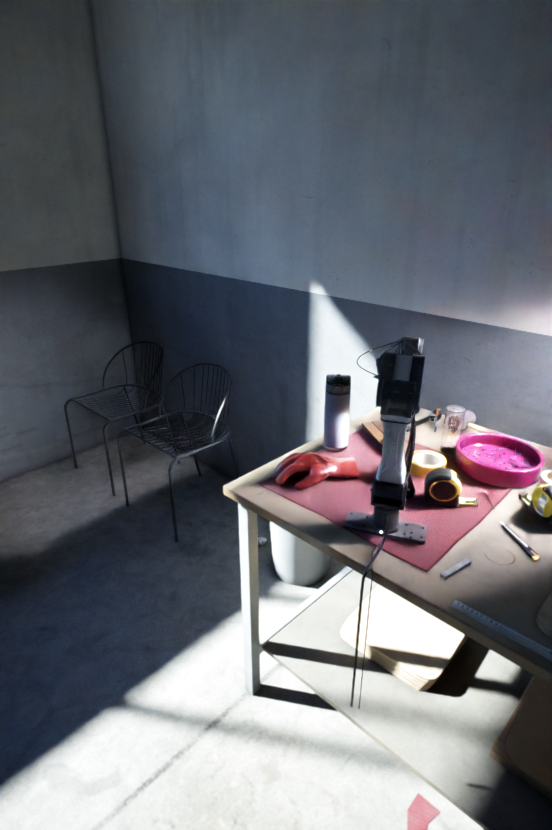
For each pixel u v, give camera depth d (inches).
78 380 129.30
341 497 56.44
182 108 97.52
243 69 85.04
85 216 118.77
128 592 89.59
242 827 57.15
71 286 121.14
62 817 58.03
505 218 64.30
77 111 111.06
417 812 58.47
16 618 84.27
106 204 121.50
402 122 69.56
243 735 66.59
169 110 100.13
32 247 112.45
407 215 73.05
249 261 97.50
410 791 60.53
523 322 66.57
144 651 78.41
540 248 62.60
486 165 63.97
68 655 77.74
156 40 96.84
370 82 70.94
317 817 58.05
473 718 59.66
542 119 58.48
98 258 123.90
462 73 62.71
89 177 116.89
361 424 73.32
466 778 53.68
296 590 90.06
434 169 68.51
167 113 100.77
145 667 75.85
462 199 67.19
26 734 66.69
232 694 71.89
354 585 79.16
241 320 104.12
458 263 70.09
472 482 59.26
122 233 124.31
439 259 71.76
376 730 58.35
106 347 132.25
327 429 64.54
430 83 65.60
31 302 115.64
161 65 97.92
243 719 68.57
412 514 53.60
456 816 58.16
